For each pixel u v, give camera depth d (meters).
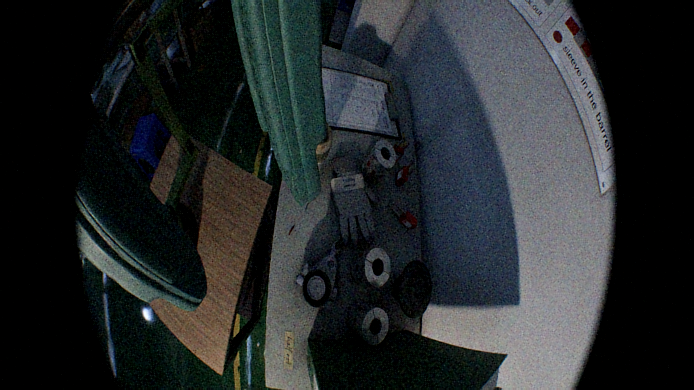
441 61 0.484
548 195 0.150
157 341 0.582
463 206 0.382
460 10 0.357
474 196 0.349
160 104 0.203
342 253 0.423
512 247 0.227
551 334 0.087
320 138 0.055
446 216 0.440
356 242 0.425
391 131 0.574
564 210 0.111
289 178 0.069
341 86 0.555
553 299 0.106
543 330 0.109
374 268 0.396
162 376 0.487
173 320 0.310
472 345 0.266
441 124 0.490
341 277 0.408
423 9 0.577
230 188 0.500
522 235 0.206
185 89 1.180
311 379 0.250
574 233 0.083
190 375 0.658
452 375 0.162
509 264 0.227
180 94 1.147
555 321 0.087
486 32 0.274
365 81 0.601
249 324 0.775
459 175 0.405
